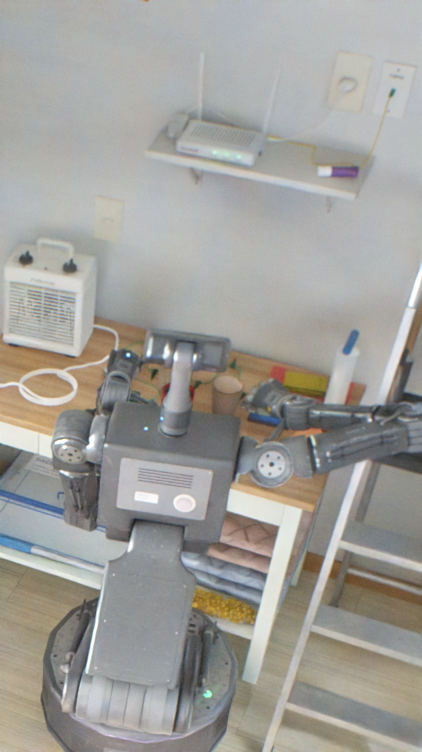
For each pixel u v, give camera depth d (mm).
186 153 2605
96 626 2528
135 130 2818
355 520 3018
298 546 3017
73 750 2969
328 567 2740
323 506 3365
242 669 3278
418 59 2435
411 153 2573
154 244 3012
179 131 2660
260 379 3009
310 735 3118
